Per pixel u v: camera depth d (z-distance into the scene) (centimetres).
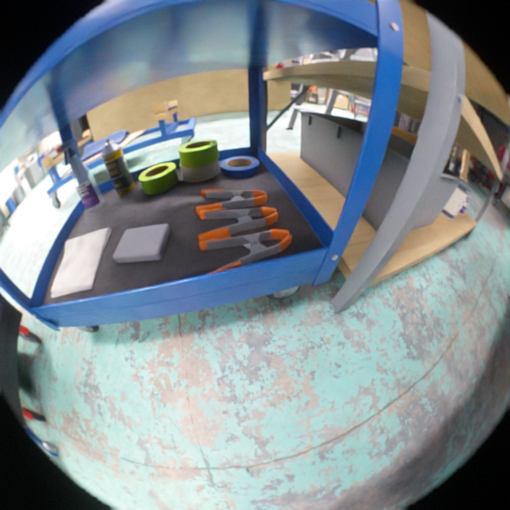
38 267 49.5
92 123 198.2
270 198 41.0
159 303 24.4
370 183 17.6
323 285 48.8
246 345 38.6
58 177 73.3
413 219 19.4
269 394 31.1
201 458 19.8
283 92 285.8
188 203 40.3
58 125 17.1
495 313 30.1
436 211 39.8
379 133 12.7
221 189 40.2
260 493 13.5
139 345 36.4
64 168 233.7
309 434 24.3
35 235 69.3
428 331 36.0
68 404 17.9
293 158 74.2
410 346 34.5
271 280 29.0
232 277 24.3
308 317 42.9
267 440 24.0
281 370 34.7
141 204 41.4
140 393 28.3
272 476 17.2
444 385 23.2
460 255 55.3
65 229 33.5
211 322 42.1
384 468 12.5
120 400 25.7
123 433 19.5
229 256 29.9
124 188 43.3
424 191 15.4
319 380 32.6
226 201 37.1
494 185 32.8
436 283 46.6
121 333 37.7
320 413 27.5
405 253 38.1
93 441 13.3
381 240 24.8
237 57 20.8
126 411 24.2
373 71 13.5
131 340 36.9
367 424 23.5
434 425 15.7
